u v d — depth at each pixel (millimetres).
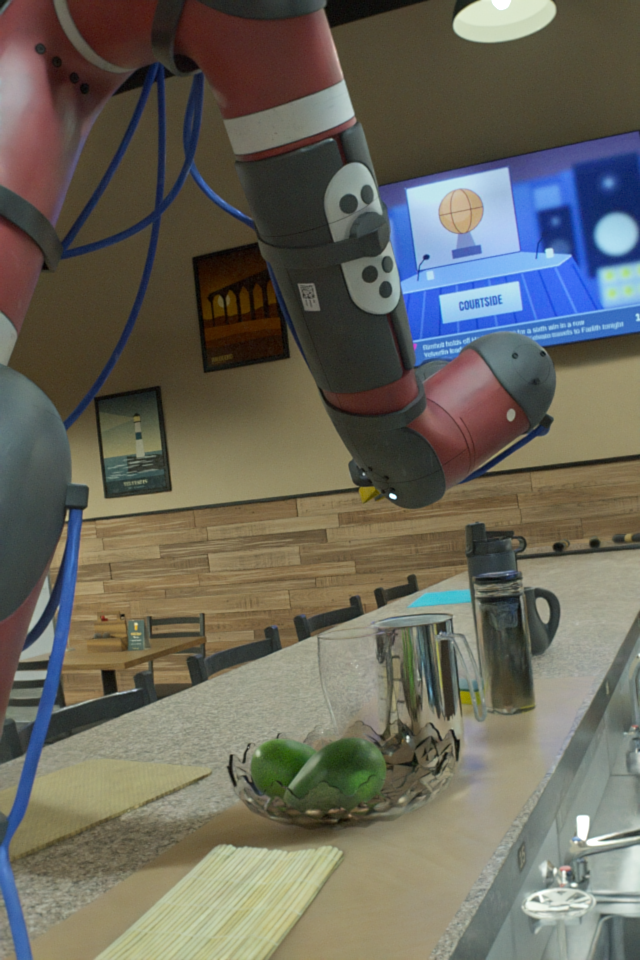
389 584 5825
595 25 5302
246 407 6173
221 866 795
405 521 5779
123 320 6511
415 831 860
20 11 660
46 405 445
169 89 6353
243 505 6179
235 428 6205
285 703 1523
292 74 619
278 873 771
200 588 6311
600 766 1814
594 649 1679
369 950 630
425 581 5740
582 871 1228
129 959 627
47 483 419
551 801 969
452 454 775
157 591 6435
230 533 6217
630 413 5290
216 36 611
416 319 5550
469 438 784
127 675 6540
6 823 399
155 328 6417
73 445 6683
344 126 650
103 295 6569
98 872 833
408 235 5531
